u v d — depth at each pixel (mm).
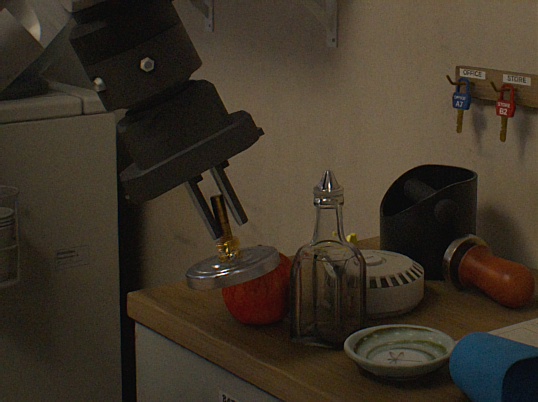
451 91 1334
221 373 1019
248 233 1698
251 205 1686
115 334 1880
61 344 1815
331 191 984
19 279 1675
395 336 977
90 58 869
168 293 1137
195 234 1819
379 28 1426
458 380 869
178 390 1083
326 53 1515
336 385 906
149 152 891
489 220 1302
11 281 1670
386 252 1145
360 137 1473
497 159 1284
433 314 1080
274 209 1639
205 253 1800
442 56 1341
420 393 891
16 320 1759
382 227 1208
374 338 970
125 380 2054
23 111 1732
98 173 1829
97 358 1862
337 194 987
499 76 1255
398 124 1412
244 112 935
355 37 1464
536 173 1240
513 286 1081
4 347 1750
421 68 1371
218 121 907
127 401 2054
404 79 1397
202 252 1807
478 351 848
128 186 897
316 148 1549
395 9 1399
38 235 1769
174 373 1087
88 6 865
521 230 1264
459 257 1142
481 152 1303
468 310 1092
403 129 1406
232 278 907
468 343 871
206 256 1798
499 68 1270
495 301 1120
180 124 897
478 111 1301
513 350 826
